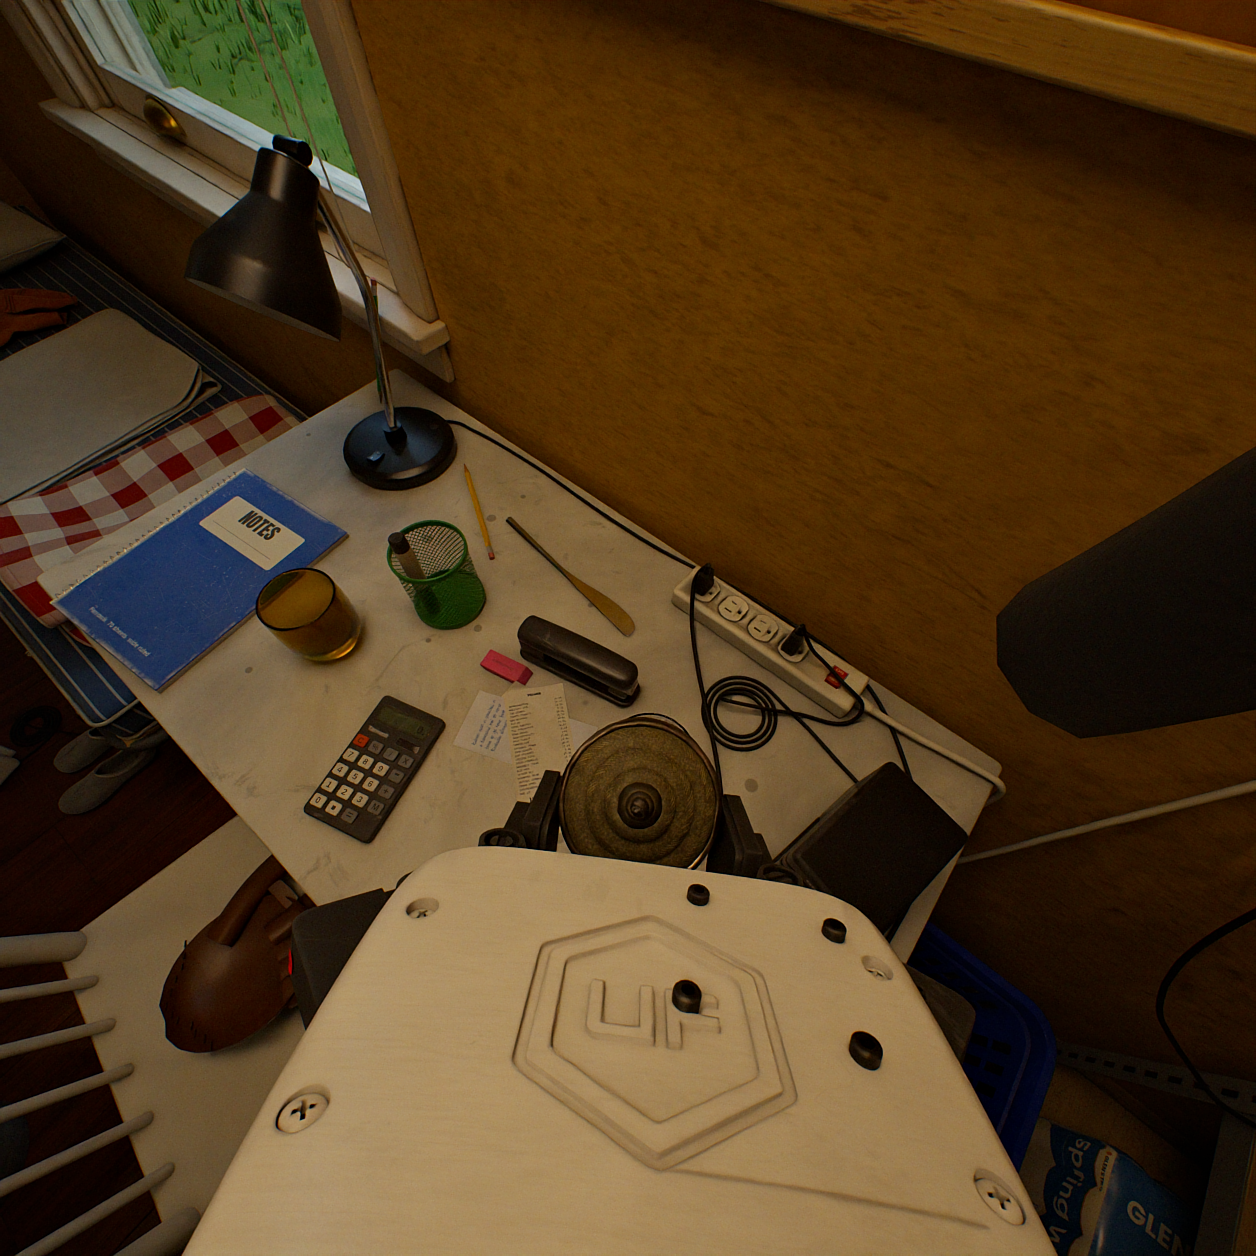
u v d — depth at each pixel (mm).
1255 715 399
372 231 759
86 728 1331
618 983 86
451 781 555
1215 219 258
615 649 634
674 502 669
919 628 552
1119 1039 868
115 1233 918
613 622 647
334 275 767
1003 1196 65
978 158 295
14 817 1228
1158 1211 748
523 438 796
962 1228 60
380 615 646
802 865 435
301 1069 68
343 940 115
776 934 102
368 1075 67
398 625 640
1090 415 341
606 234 476
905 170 318
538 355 646
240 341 1348
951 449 410
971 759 585
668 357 523
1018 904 788
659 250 454
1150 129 252
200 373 1240
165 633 615
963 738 621
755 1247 55
